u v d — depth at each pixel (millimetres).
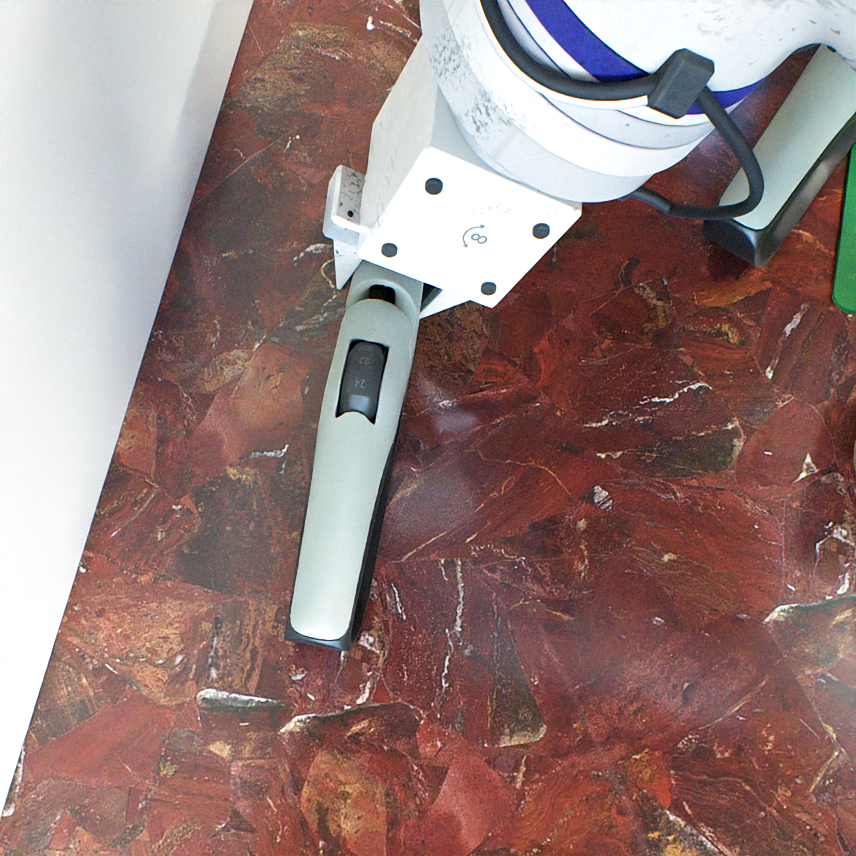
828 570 414
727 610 411
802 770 394
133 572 423
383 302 381
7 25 275
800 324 443
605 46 241
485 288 366
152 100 392
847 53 236
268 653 412
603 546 419
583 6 236
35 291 327
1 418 323
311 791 397
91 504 423
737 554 417
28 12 285
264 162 472
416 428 435
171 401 442
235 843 393
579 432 433
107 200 370
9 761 395
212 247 461
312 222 463
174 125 423
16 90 288
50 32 300
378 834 393
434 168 315
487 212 331
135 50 365
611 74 247
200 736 404
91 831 396
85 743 405
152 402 442
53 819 398
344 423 367
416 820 393
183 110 430
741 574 415
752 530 419
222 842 393
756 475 425
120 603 419
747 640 408
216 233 463
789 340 441
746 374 437
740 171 408
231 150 474
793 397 434
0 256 299
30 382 339
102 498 431
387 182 341
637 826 390
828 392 434
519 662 408
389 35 488
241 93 482
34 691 405
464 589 417
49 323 343
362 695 407
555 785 395
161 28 385
